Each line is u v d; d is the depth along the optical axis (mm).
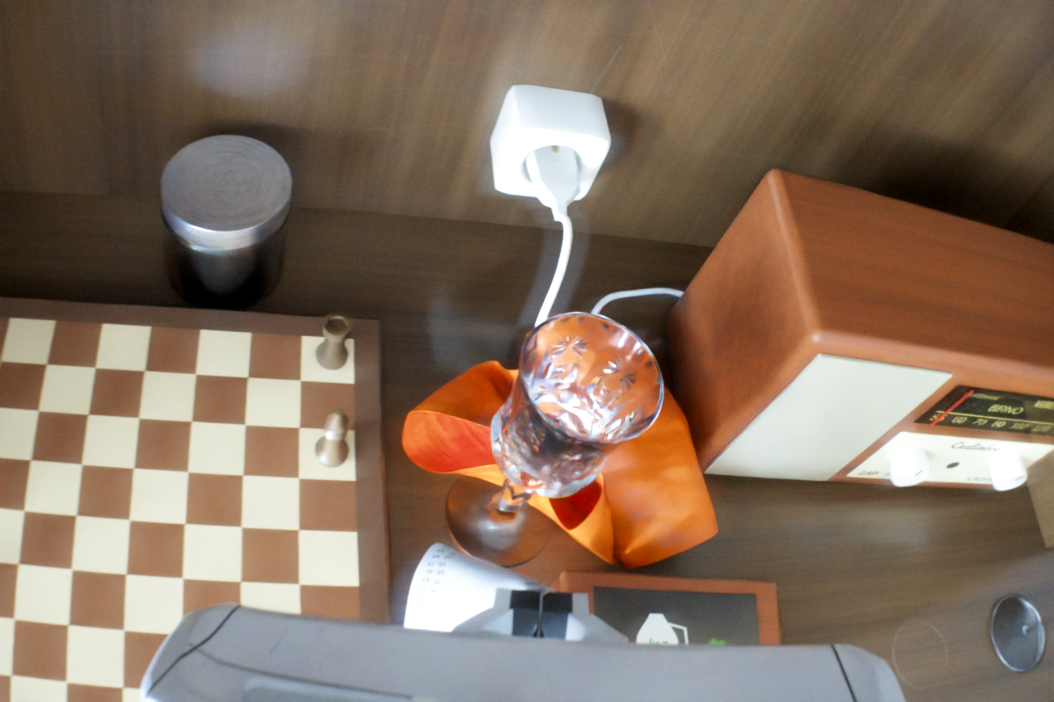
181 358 532
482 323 630
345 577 489
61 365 504
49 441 476
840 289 479
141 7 467
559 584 482
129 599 444
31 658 406
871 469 604
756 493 615
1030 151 652
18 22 454
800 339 469
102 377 509
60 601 429
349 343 572
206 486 493
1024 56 558
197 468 498
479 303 639
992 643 598
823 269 484
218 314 556
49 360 503
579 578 472
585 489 547
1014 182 687
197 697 179
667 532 540
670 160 640
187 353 535
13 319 510
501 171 576
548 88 568
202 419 515
